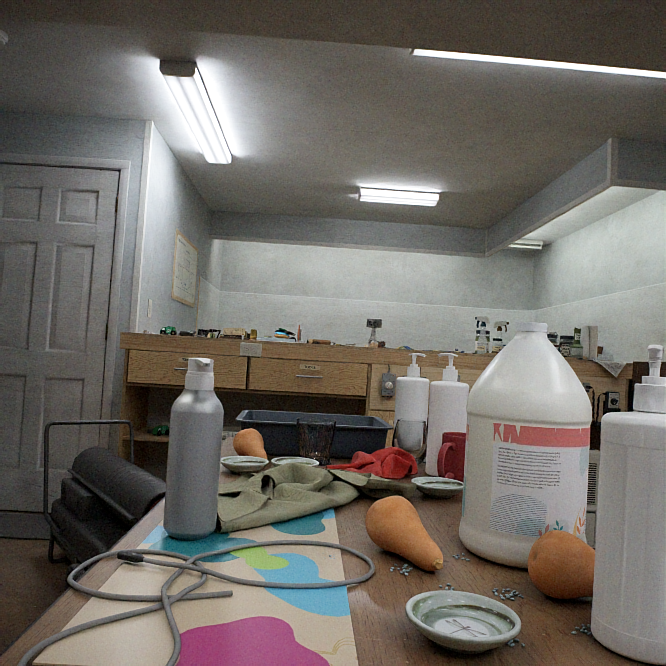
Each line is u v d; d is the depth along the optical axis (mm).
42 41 2508
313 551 684
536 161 3624
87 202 3312
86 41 2493
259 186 4538
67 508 2449
